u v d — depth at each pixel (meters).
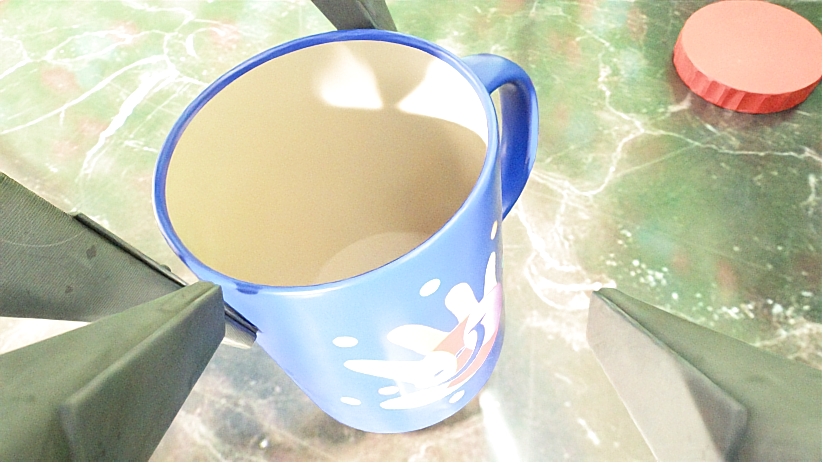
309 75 0.159
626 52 0.403
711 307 0.302
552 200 0.343
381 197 0.207
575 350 0.294
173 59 0.429
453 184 0.184
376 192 0.205
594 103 0.381
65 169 0.380
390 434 0.278
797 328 0.293
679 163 0.351
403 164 0.191
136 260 0.106
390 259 0.219
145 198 0.363
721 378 0.064
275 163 0.174
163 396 0.074
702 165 0.349
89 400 0.057
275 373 0.298
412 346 0.135
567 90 0.388
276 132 0.168
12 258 0.090
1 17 0.469
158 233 0.348
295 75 0.157
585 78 0.393
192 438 0.283
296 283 0.208
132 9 0.464
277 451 0.278
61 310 0.096
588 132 0.368
